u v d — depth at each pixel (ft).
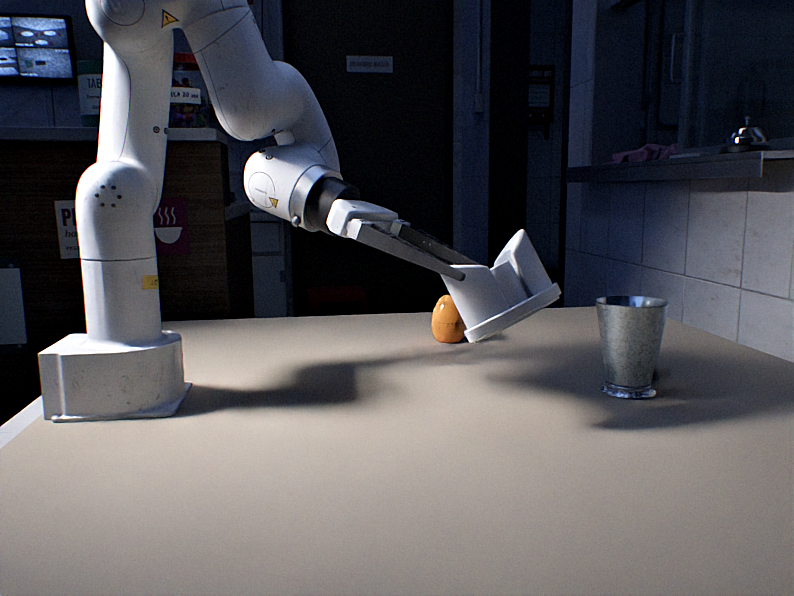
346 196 2.580
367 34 11.765
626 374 2.689
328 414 2.539
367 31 11.758
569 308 4.711
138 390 2.525
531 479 1.960
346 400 2.704
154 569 1.517
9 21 10.620
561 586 1.437
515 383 2.919
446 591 1.422
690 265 4.965
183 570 1.511
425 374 3.072
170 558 1.561
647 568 1.504
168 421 2.480
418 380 2.977
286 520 1.731
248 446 2.231
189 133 4.549
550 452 2.158
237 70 2.499
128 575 1.495
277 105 2.586
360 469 2.039
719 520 1.717
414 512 1.767
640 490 1.886
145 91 2.825
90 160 4.683
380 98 11.963
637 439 2.265
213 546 1.610
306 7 11.558
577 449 2.182
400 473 2.008
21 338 4.790
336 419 2.483
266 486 1.930
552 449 2.183
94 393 2.488
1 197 4.641
